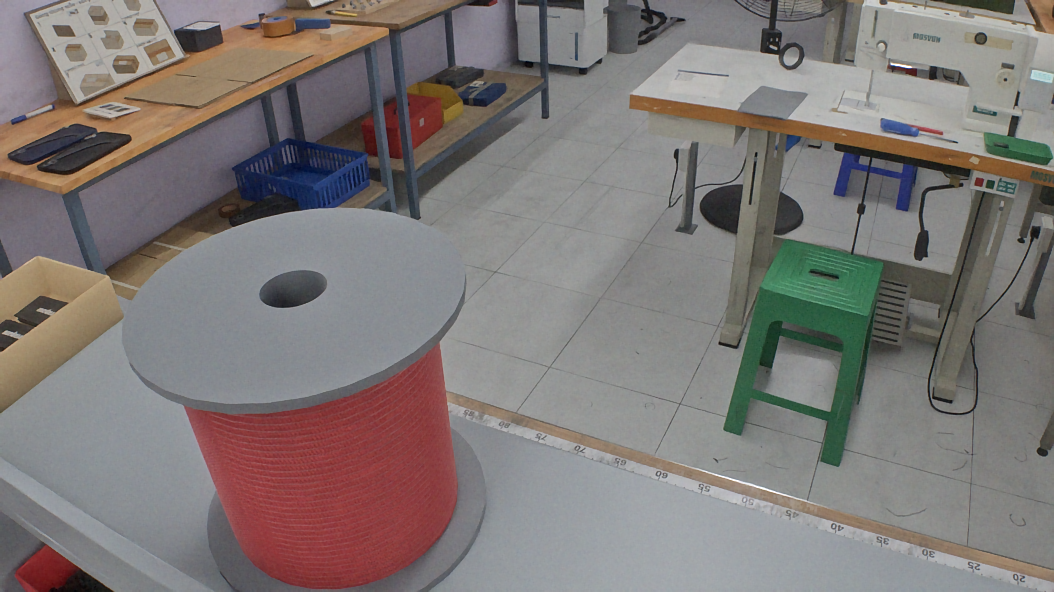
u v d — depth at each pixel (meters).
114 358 0.414
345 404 0.240
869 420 2.056
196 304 0.258
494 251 2.862
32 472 0.340
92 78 2.101
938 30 1.732
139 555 0.266
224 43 2.515
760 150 2.035
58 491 0.330
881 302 2.349
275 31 2.512
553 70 4.640
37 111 2.024
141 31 2.252
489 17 4.383
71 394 0.388
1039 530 1.696
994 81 1.729
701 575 0.291
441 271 0.271
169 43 2.328
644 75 4.526
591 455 0.894
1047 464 1.872
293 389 0.220
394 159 3.061
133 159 1.809
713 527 0.310
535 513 0.320
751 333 1.876
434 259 0.277
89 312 0.422
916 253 1.934
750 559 0.296
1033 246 2.811
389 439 0.258
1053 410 2.042
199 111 1.939
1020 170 1.660
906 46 1.789
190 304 0.258
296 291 0.279
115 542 0.270
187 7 2.511
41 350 0.394
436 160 3.102
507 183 3.336
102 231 2.428
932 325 2.406
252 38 2.543
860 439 1.998
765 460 1.954
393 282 0.266
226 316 0.251
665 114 2.036
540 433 0.927
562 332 2.438
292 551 0.272
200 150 2.739
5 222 2.090
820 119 1.866
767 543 0.302
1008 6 2.926
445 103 3.486
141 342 0.240
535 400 2.177
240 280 0.270
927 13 1.736
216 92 2.040
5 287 0.436
